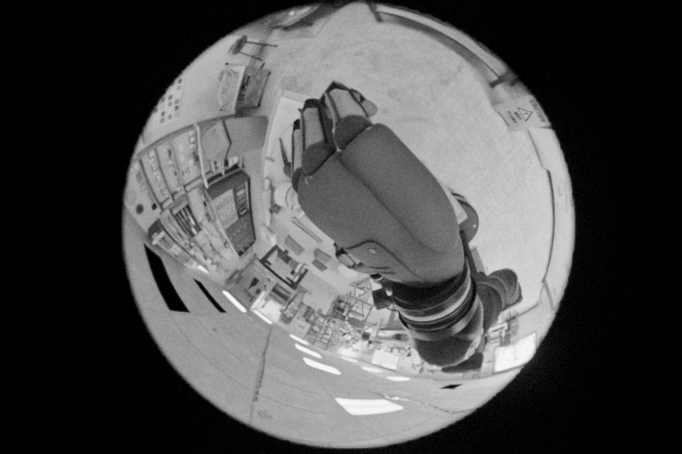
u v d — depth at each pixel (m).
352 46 0.371
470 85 0.273
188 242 1.320
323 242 0.656
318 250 0.705
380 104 0.732
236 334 1.255
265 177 0.500
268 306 5.990
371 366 4.706
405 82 0.528
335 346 6.242
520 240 0.645
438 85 0.429
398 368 3.844
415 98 0.594
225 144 0.723
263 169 0.519
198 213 1.470
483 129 0.461
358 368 3.456
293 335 5.550
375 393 1.104
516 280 0.104
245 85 0.548
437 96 0.501
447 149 0.738
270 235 0.809
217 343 0.596
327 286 3.274
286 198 0.424
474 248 1.069
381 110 0.765
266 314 5.621
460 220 0.320
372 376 2.524
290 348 2.703
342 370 2.534
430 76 0.402
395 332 1.307
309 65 0.576
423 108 0.623
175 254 0.949
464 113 0.478
